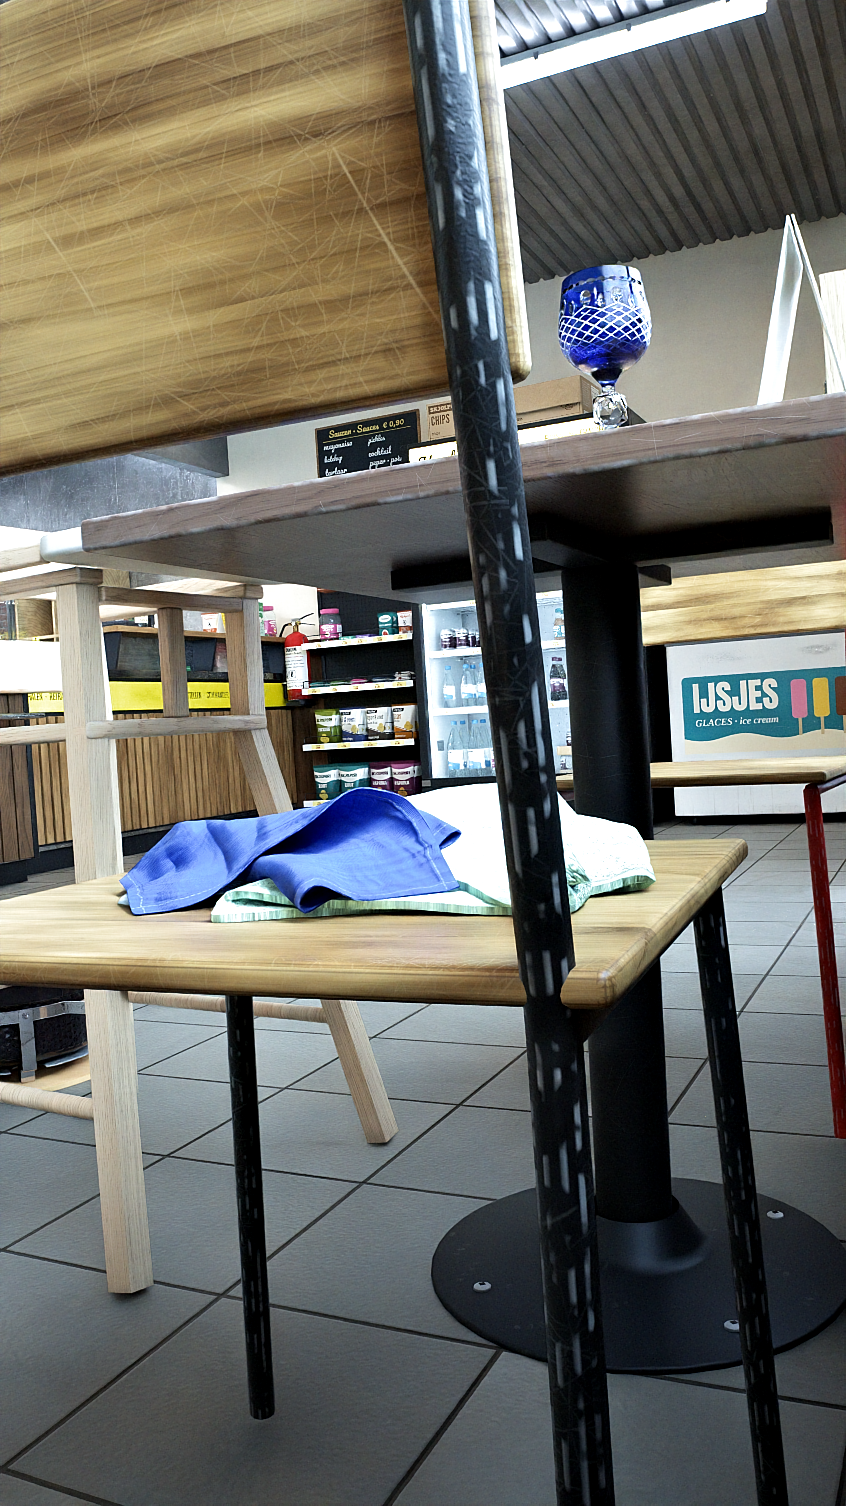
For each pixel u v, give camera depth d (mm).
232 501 908
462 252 352
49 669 1584
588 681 1114
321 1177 1438
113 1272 1149
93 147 405
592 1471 383
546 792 386
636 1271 1091
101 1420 934
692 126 4623
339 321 384
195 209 395
